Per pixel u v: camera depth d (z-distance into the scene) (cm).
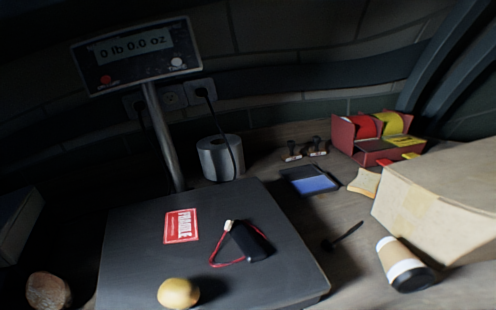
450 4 58.1
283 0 51.9
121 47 34.3
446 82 68.3
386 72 63.8
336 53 61.9
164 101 64.6
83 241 62.4
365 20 56.8
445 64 67.6
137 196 73.9
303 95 72.7
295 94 72.3
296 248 37.3
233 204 49.4
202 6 51.6
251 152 81.1
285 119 78.8
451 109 79.0
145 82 41.4
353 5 54.3
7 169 78.6
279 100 73.8
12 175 80.6
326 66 62.0
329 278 39.1
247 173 71.4
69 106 68.0
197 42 58.9
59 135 70.6
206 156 66.6
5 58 47.4
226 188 54.2
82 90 65.3
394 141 58.6
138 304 35.4
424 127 76.7
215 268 38.0
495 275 31.1
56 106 67.1
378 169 59.8
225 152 64.1
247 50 61.3
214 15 53.4
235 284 34.8
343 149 68.8
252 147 79.8
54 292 43.3
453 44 58.5
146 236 47.3
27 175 81.8
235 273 36.4
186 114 75.2
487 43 61.5
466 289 30.2
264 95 72.4
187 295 30.8
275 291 32.3
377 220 45.9
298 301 31.4
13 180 82.1
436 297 30.0
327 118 74.3
